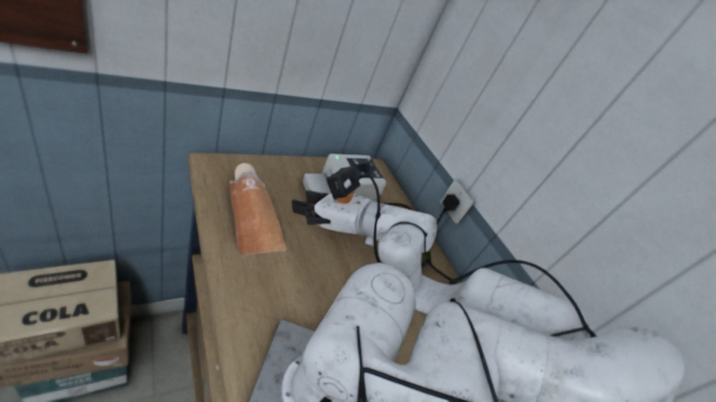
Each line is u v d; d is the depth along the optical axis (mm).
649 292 622
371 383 360
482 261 926
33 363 1002
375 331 397
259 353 670
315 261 864
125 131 936
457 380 351
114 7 745
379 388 357
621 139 652
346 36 972
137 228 1175
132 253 1244
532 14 792
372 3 934
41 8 687
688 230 575
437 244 1055
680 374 373
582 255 715
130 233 1179
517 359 387
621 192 654
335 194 749
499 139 873
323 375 381
